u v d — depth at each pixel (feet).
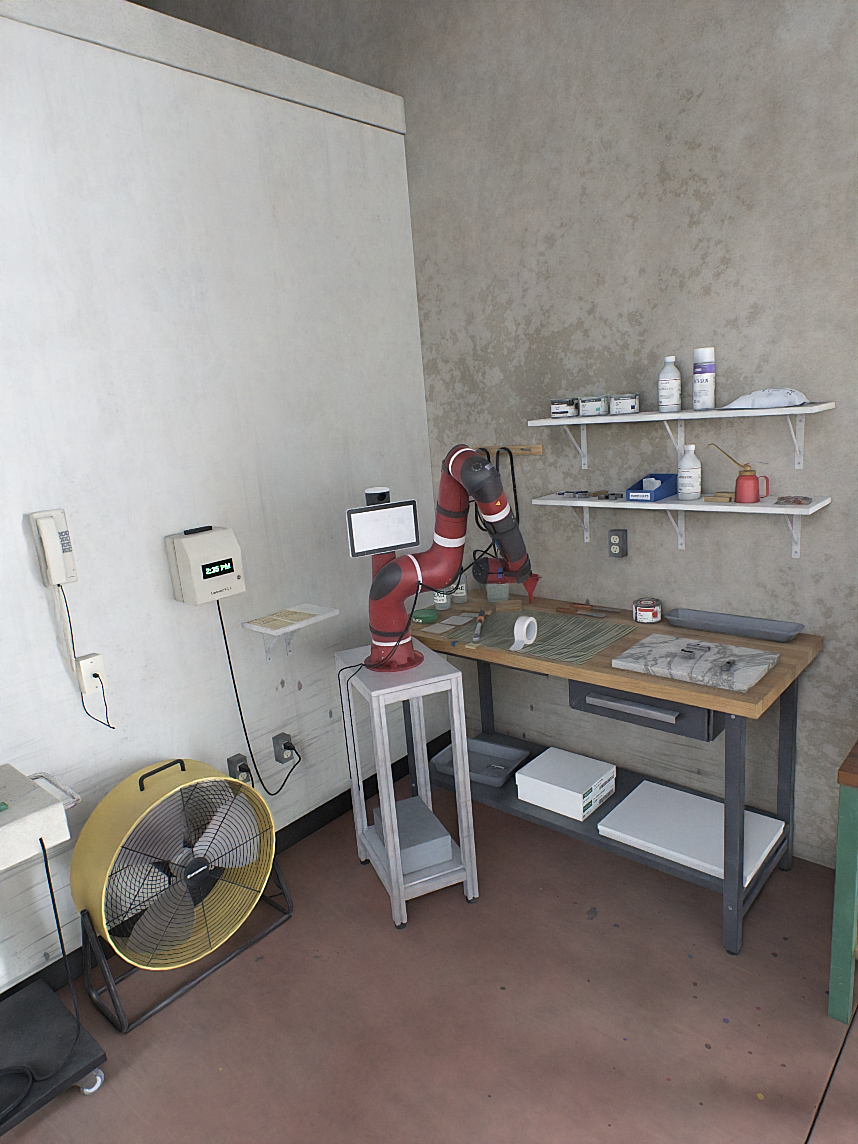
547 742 11.156
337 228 9.647
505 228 9.635
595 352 9.196
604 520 9.650
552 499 9.234
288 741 9.615
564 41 8.568
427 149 10.157
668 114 8.001
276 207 8.924
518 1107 6.112
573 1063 6.468
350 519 7.801
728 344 8.132
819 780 8.563
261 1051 6.854
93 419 7.536
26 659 7.270
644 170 8.302
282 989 7.569
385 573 7.827
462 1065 6.538
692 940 7.767
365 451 10.389
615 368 9.069
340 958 7.928
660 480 8.920
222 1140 6.042
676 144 8.017
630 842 8.365
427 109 10.010
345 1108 6.229
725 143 7.697
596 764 9.480
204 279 8.308
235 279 8.600
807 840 8.822
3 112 6.681
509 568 7.900
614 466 9.379
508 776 9.968
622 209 8.566
